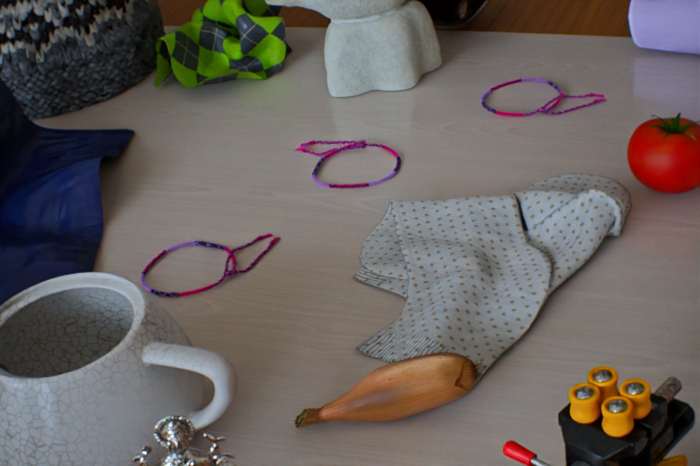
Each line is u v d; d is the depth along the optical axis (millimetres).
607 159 914
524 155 936
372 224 882
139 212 943
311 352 766
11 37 1084
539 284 770
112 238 916
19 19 1078
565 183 889
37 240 903
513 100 1015
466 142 965
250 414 724
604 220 812
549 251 812
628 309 758
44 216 946
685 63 1032
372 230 876
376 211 897
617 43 1082
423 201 872
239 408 730
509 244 826
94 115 1104
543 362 727
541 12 1165
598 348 730
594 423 536
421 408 689
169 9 1308
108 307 740
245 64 1133
